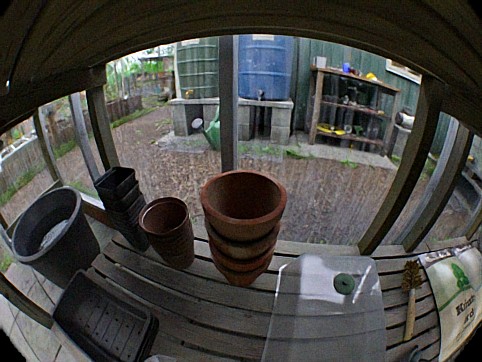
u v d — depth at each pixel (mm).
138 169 1374
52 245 327
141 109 3427
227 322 285
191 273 392
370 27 112
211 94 1794
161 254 337
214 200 302
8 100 88
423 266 304
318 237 808
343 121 2086
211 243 293
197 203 1035
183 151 1669
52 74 185
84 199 775
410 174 261
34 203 465
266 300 331
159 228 393
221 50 293
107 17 90
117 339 176
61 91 224
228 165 423
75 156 1651
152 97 6190
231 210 335
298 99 2105
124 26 134
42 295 299
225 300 332
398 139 1576
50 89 192
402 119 1505
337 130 1908
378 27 103
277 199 287
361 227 837
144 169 1376
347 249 435
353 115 2005
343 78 1806
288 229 870
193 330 261
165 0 97
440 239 593
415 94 1515
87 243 541
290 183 1232
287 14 150
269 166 1436
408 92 1553
